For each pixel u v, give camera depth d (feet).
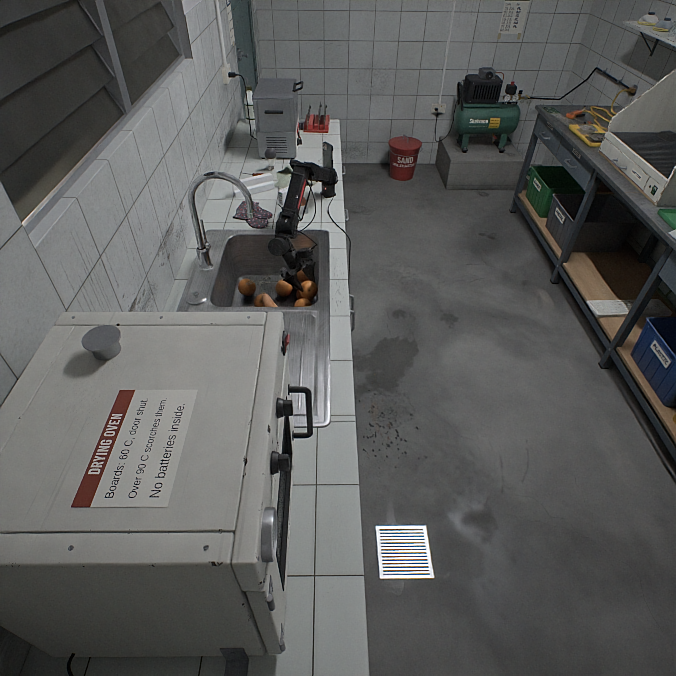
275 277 6.488
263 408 2.258
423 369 8.151
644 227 9.795
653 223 6.743
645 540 6.001
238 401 2.288
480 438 7.120
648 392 7.098
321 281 5.379
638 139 8.068
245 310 4.990
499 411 7.499
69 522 1.838
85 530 1.818
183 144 5.731
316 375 4.330
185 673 2.660
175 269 5.430
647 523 6.166
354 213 12.147
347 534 3.254
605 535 6.045
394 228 11.616
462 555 5.847
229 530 1.827
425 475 6.655
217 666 2.686
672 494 6.472
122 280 4.025
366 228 11.602
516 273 10.271
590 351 8.517
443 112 13.352
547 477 6.648
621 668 4.991
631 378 7.387
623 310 8.376
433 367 8.188
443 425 7.289
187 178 5.896
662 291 8.849
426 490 6.486
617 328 8.156
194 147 6.206
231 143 8.374
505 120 12.381
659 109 8.050
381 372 8.090
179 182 5.577
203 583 1.858
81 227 3.352
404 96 13.120
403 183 13.453
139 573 1.777
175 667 2.680
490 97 12.063
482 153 12.956
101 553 1.752
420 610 5.389
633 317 7.361
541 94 13.121
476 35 12.113
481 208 12.414
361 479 6.600
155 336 2.618
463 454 6.912
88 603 2.012
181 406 2.259
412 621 5.306
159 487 1.949
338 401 4.112
